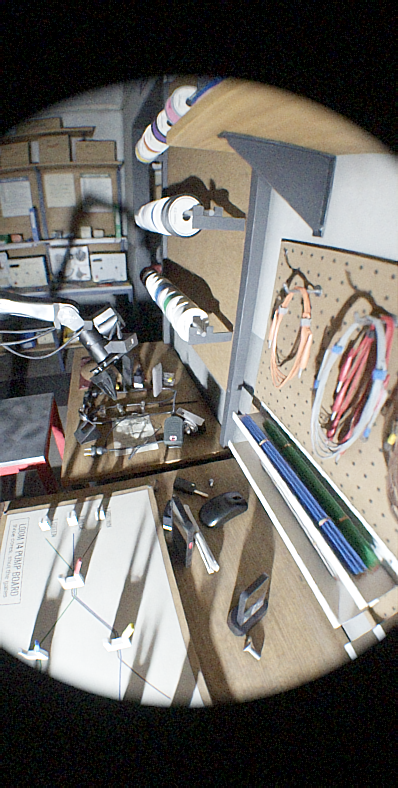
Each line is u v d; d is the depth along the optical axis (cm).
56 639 39.2
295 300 46.0
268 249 53.1
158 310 315.7
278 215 48.1
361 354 33.2
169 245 116.7
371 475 35.1
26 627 40.0
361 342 32.7
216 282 74.5
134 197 210.7
